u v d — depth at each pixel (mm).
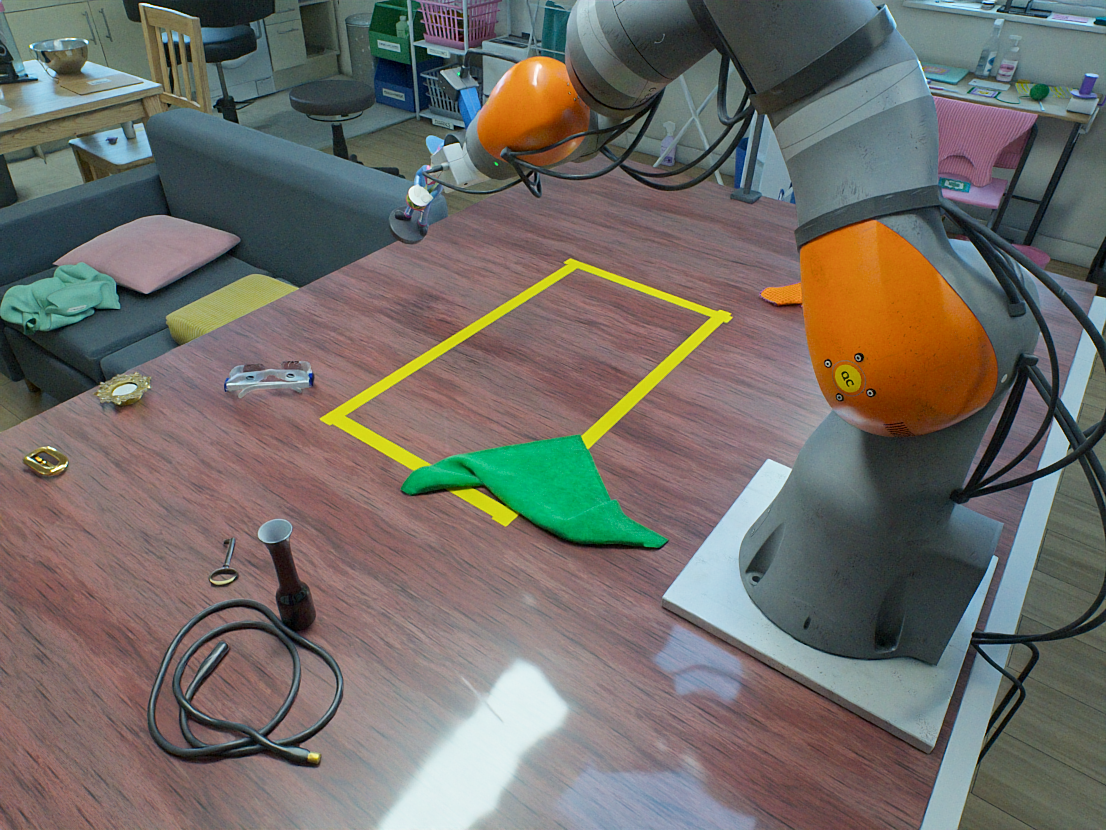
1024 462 1179
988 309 659
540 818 747
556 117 959
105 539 1013
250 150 2286
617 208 1896
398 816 745
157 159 2563
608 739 812
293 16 5251
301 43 5378
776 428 1230
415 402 1261
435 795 761
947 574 818
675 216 1867
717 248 1735
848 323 673
